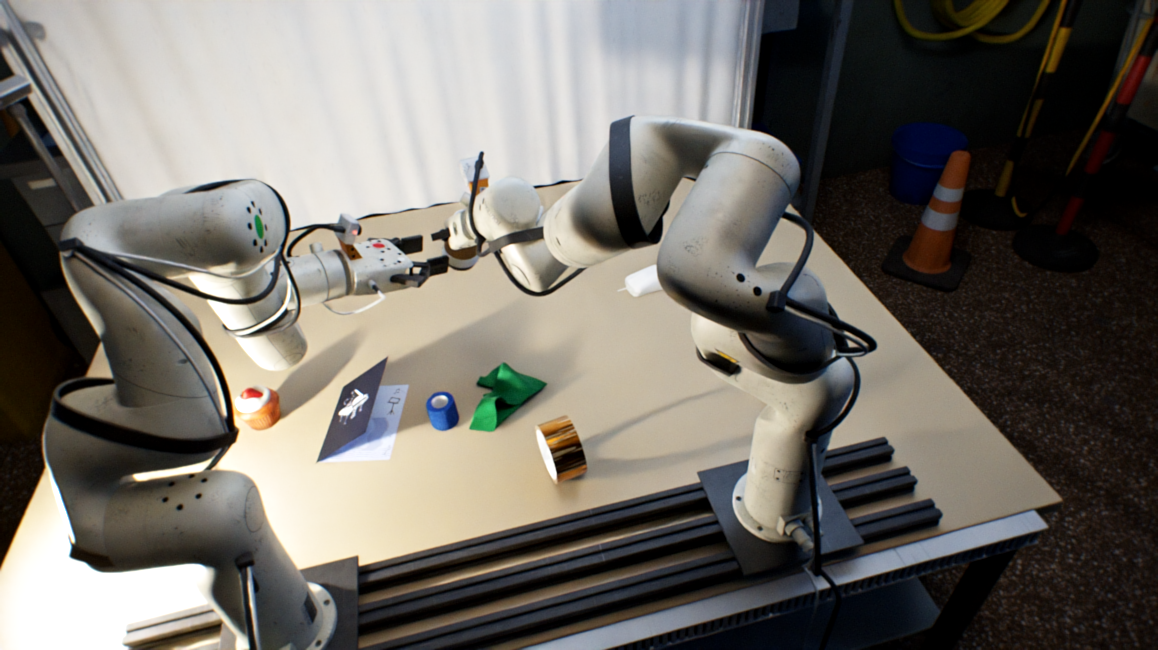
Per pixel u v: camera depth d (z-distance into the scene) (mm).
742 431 1168
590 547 988
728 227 582
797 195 2674
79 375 2433
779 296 573
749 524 982
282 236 833
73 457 666
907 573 992
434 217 1746
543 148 1768
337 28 1475
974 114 3115
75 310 2354
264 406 1208
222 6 1405
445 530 1058
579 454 1060
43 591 1023
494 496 1100
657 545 984
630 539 993
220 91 1509
